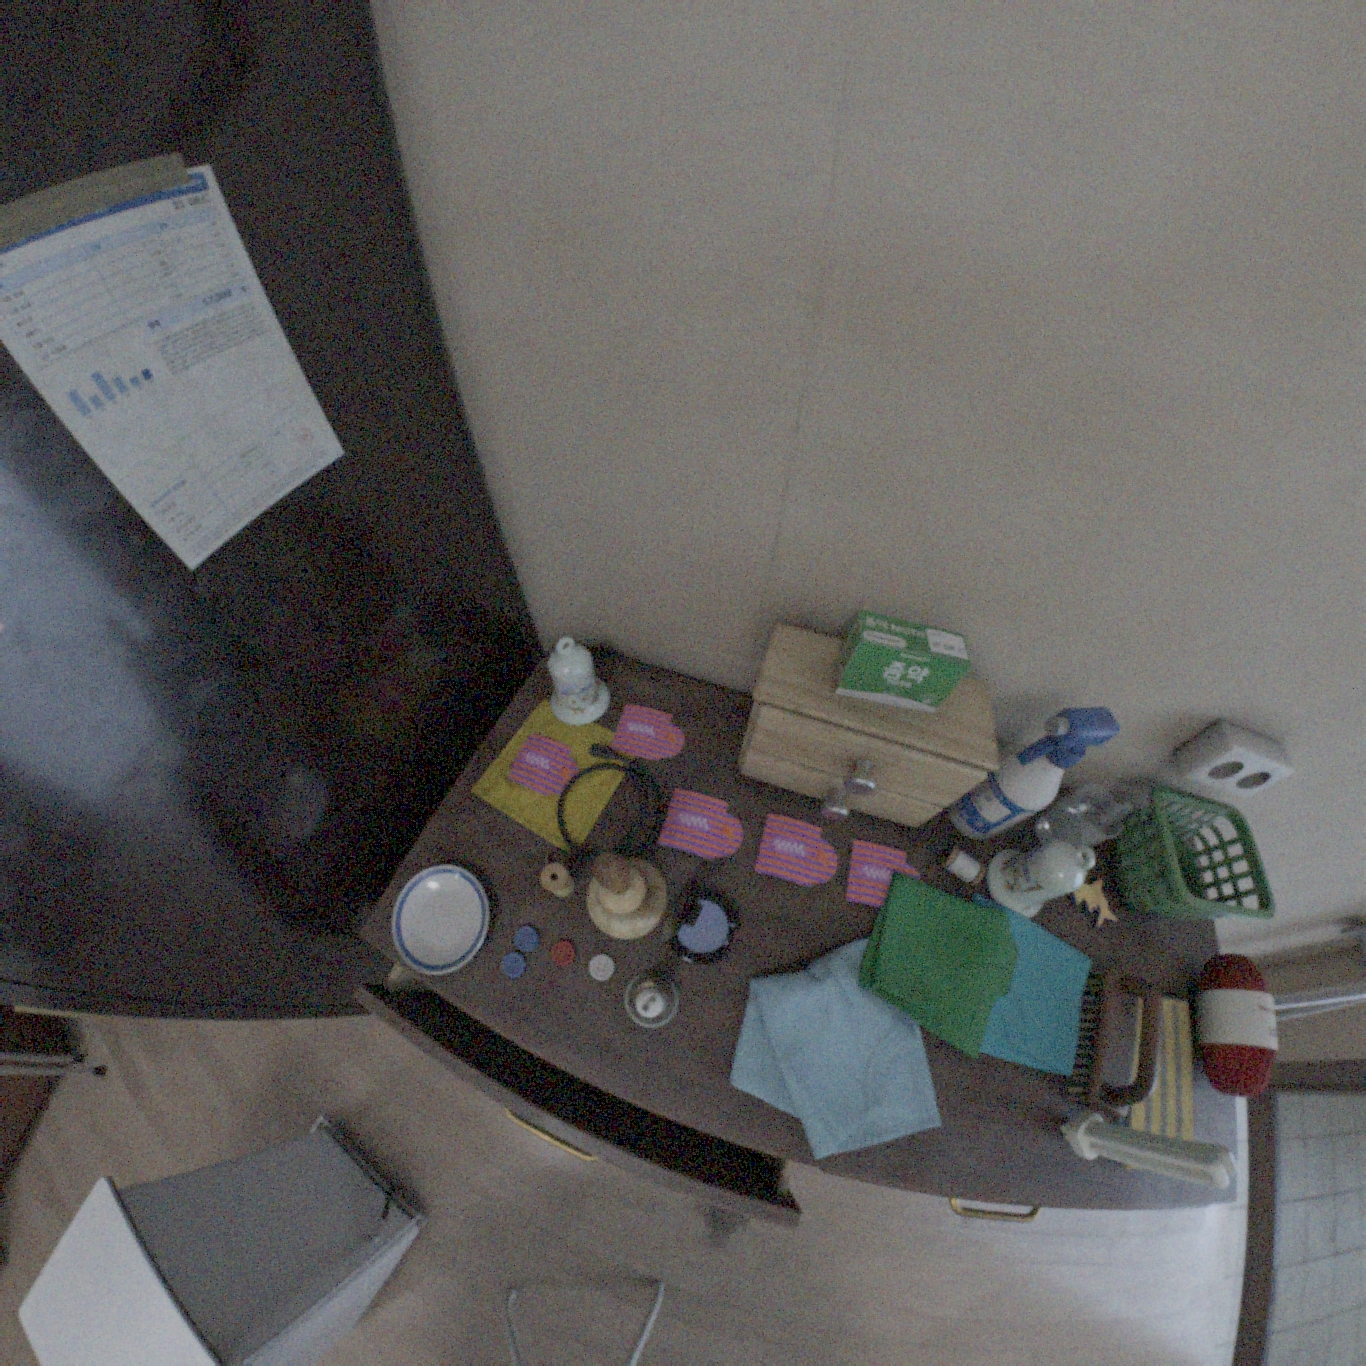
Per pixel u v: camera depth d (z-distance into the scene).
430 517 0.376
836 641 0.395
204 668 0.211
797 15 0.093
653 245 0.215
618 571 0.473
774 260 0.201
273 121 0.108
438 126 0.169
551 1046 0.294
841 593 0.380
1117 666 0.295
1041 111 0.089
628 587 0.487
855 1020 0.293
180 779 0.203
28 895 0.106
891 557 0.331
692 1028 0.306
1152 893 0.325
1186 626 0.236
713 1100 0.266
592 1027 0.306
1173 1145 0.120
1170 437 0.166
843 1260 0.496
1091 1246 0.380
